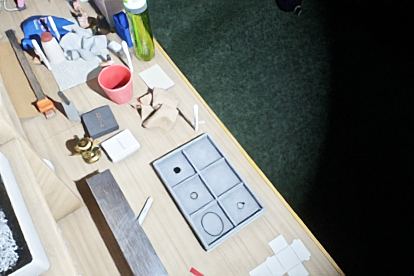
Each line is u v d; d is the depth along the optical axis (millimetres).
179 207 929
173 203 936
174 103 1083
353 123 2172
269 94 2274
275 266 857
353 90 2313
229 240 888
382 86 2330
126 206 853
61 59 1184
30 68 1155
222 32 2578
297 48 2501
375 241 1782
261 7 2736
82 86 1141
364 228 1821
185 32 2561
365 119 2181
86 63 1191
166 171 979
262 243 886
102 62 1195
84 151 942
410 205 1890
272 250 877
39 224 511
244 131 2114
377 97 2280
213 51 2469
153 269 778
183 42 2512
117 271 842
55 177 747
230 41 2520
